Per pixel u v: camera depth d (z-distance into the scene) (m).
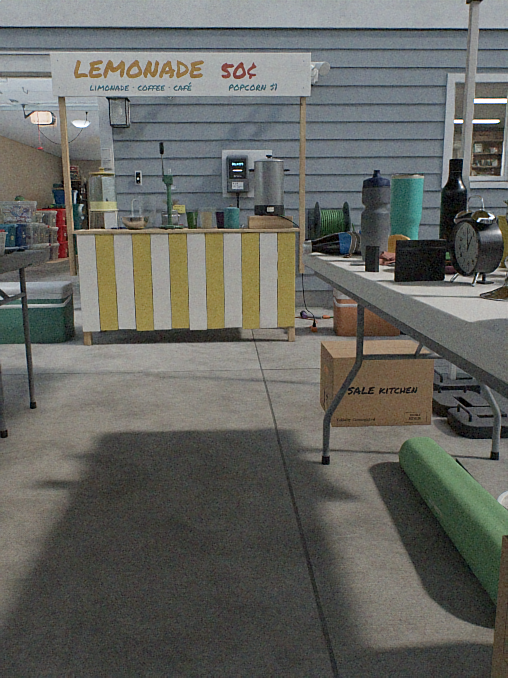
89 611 1.315
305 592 1.375
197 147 5.385
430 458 1.817
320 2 5.169
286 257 3.997
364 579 1.422
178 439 2.330
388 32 5.266
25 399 2.864
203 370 3.379
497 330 0.622
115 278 4.343
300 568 1.469
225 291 4.024
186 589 1.390
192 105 5.315
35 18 5.094
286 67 3.756
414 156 5.490
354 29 5.243
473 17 2.590
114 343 4.125
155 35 5.185
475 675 1.123
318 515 1.728
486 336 0.616
